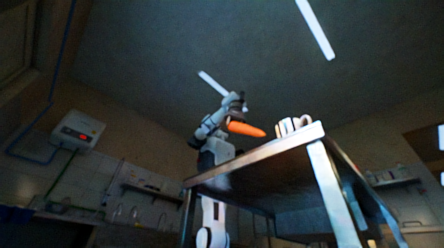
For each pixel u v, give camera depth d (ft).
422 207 7.316
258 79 8.887
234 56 7.975
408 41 7.123
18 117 6.568
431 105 8.637
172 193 10.567
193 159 12.944
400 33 6.902
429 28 6.717
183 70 8.676
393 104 9.771
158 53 8.031
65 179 7.340
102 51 8.080
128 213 8.465
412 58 7.668
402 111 9.363
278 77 8.740
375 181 8.402
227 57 8.029
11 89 5.349
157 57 8.190
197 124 11.963
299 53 7.726
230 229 12.636
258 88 9.332
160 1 6.428
